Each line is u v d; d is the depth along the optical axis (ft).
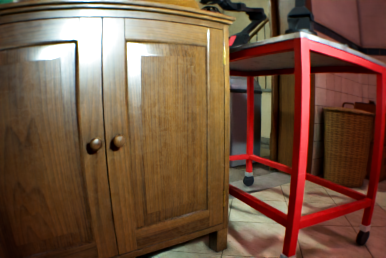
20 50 1.589
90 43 1.877
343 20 5.948
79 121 2.039
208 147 2.840
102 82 2.051
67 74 1.872
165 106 2.438
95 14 1.808
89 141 2.131
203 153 2.844
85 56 1.893
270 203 4.839
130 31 2.027
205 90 2.649
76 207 2.223
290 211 2.497
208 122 2.755
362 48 6.741
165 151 2.570
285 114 6.269
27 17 1.502
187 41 2.352
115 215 2.447
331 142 5.604
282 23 5.532
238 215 4.372
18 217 1.931
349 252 3.142
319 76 5.718
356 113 4.995
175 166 2.677
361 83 7.138
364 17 6.258
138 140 2.394
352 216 4.177
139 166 2.470
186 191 2.831
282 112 6.328
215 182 3.013
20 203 1.917
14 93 1.661
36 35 1.604
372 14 5.980
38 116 1.831
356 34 6.513
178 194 2.785
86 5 1.708
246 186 5.783
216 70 2.626
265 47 2.379
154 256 3.259
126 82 2.174
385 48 6.048
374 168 2.920
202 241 3.603
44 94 1.807
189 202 2.890
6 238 1.911
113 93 2.128
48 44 1.701
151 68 2.250
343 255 3.090
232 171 6.959
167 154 2.591
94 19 1.820
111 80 2.082
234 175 6.604
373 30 6.194
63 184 2.100
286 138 6.420
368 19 6.173
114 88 2.119
